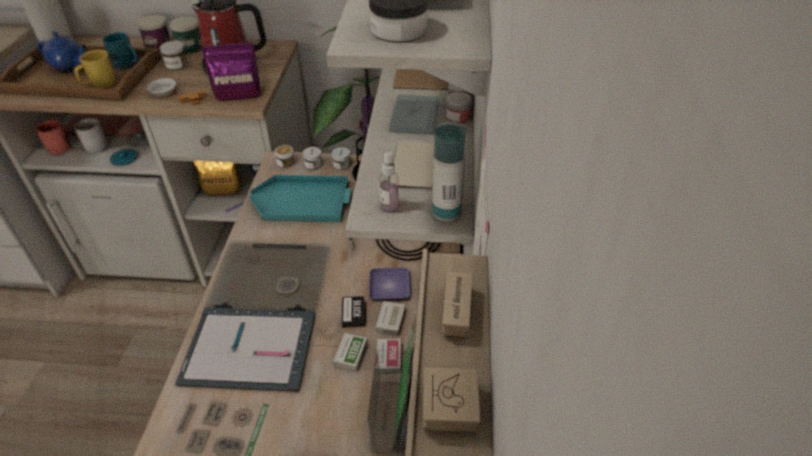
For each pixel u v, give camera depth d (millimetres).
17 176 2117
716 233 110
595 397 189
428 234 987
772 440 89
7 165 2066
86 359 2157
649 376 142
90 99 1846
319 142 2437
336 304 1353
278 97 1948
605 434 176
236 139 1881
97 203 2124
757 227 96
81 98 1849
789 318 86
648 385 142
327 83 2244
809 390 81
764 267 93
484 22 844
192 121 1848
